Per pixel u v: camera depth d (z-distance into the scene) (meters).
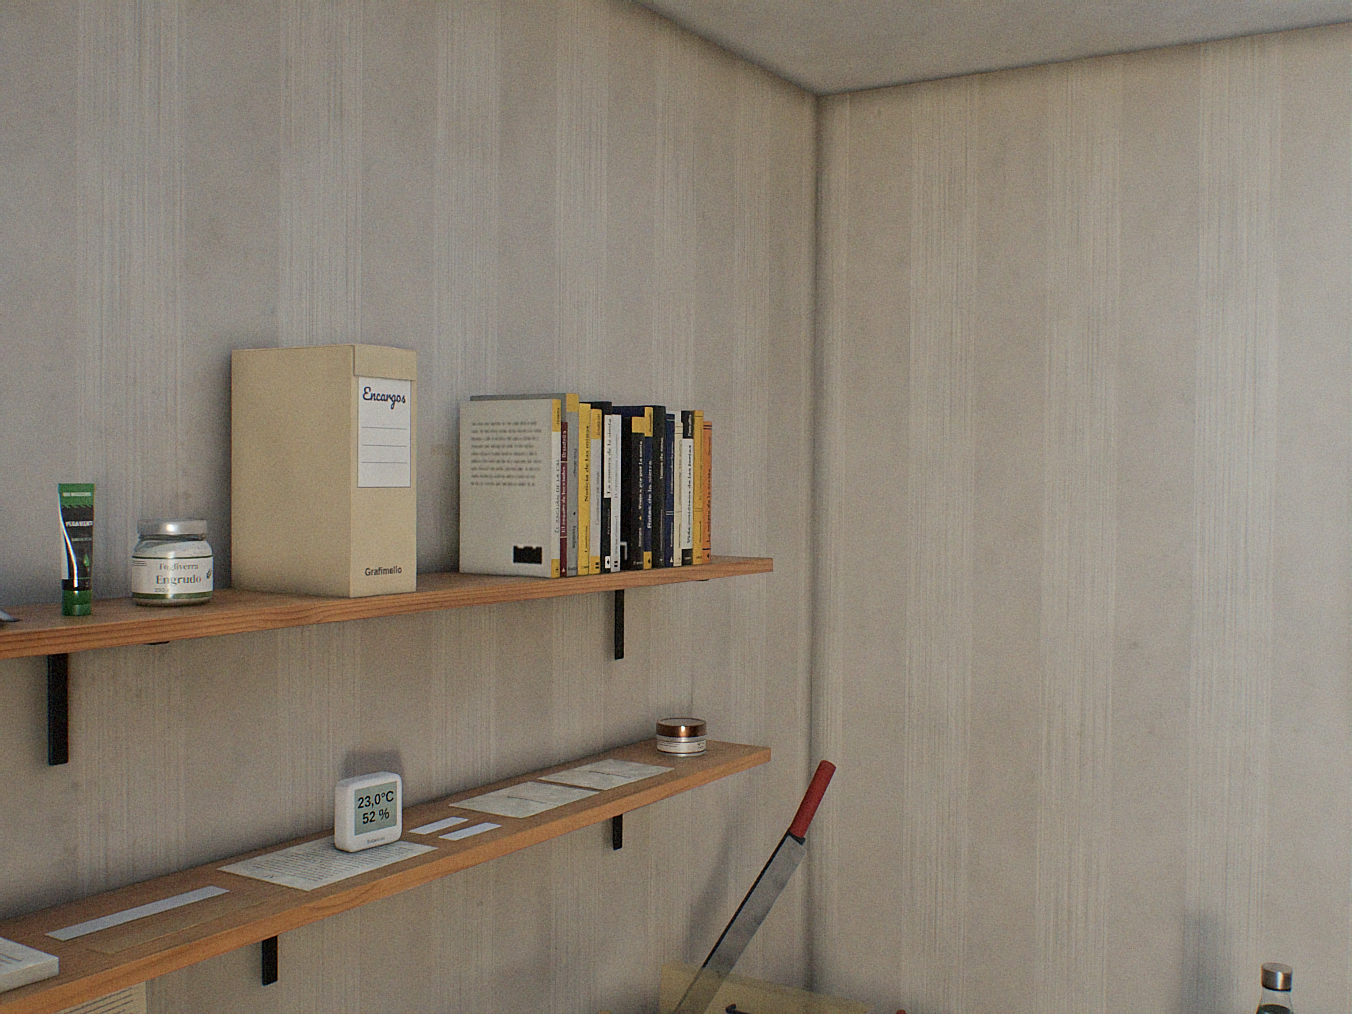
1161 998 2.479
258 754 1.622
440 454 1.877
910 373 2.709
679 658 2.400
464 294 1.910
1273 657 2.373
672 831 2.393
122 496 1.460
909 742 2.724
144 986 1.493
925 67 2.587
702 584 2.460
